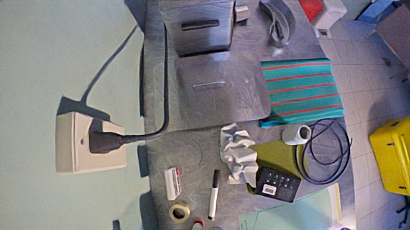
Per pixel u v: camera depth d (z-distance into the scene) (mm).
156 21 515
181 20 329
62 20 158
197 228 343
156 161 426
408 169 854
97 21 244
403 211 1066
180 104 407
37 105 127
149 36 502
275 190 369
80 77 206
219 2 292
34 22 114
